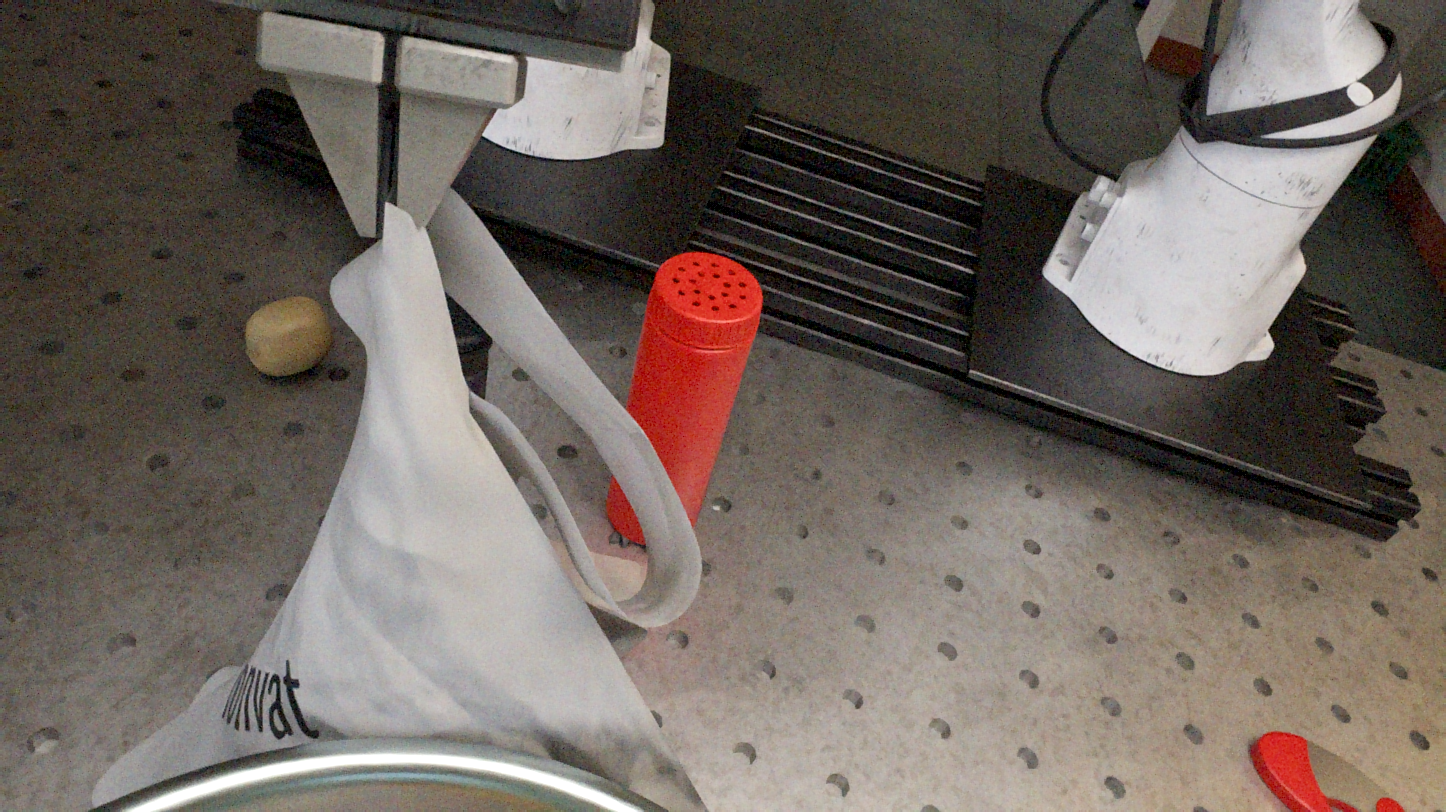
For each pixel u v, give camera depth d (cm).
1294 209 67.2
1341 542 73.3
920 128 298.3
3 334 59.3
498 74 22.7
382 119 23.8
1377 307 286.1
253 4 22.6
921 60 331.7
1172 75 372.9
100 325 61.3
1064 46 70.3
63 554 50.7
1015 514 67.8
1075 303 78.5
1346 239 311.5
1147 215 72.7
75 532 51.6
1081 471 72.3
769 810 49.8
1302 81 61.9
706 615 56.8
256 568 52.5
